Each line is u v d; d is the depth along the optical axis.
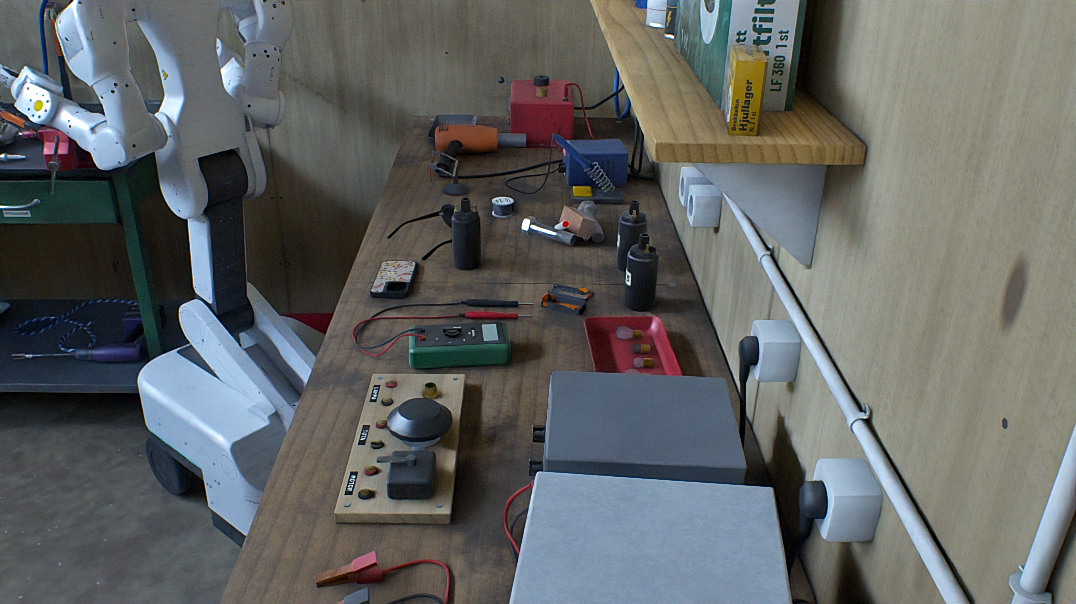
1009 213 0.654
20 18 2.818
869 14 0.923
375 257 1.901
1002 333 0.663
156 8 2.030
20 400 2.995
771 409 1.279
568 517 0.933
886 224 0.879
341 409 1.400
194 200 2.173
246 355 2.367
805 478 1.123
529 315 1.683
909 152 0.827
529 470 1.179
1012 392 0.648
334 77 2.921
